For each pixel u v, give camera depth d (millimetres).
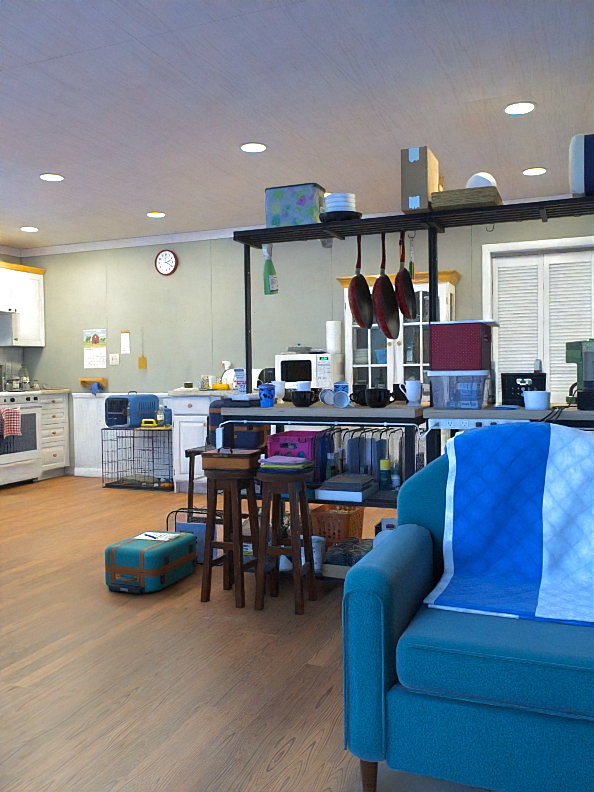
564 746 1527
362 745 1691
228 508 3393
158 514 5296
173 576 3531
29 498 6050
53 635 2882
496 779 1585
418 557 1966
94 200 5398
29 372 7541
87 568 3861
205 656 2648
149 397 6701
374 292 3358
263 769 1893
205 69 3082
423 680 1632
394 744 1673
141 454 7022
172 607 3204
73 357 7311
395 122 3778
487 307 5690
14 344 7041
